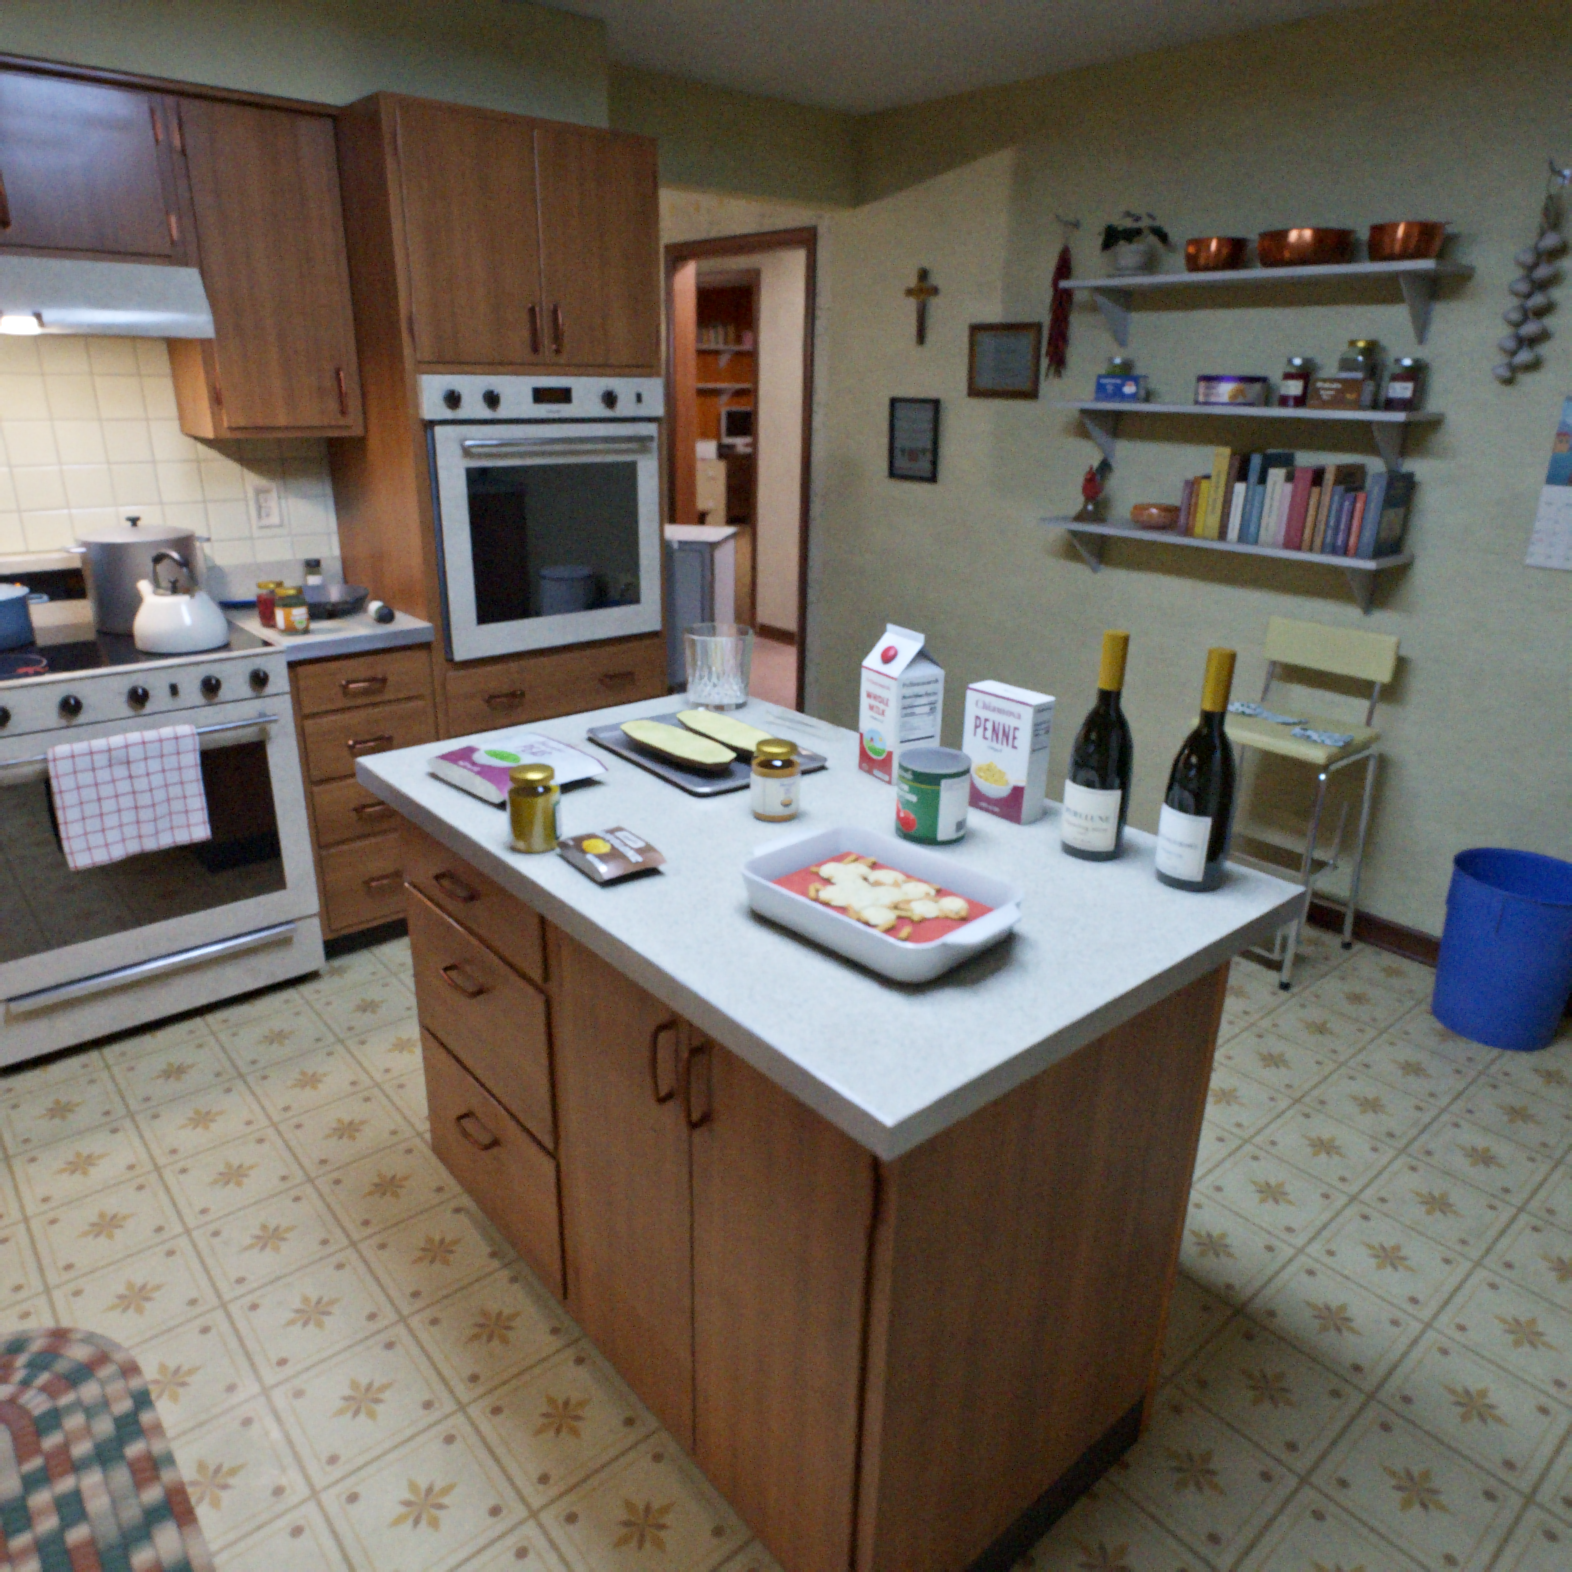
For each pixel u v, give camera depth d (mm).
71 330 2391
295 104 2640
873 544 4508
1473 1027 2794
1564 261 2613
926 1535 1344
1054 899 1441
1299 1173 2326
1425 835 3119
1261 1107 2536
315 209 2754
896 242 4098
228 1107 2473
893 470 4332
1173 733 3653
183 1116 2441
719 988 1219
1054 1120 1268
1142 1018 1343
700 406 12030
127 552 2661
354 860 2973
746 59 3404
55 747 2352
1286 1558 1564
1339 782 3271
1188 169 3232
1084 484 3484
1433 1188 2290
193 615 2571
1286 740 2903
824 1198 1174
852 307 4327
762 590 6890
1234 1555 1567
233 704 2614
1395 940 3231
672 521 5503
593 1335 1736
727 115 3766
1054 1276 1379
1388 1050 2762
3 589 2583
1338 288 2995
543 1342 1890
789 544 6610
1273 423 3200
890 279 4155
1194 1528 1603
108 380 2835
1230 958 1461
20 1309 1937
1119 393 3345
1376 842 3226
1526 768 2893
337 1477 1654
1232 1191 2271
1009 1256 1287
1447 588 2946
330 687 2806
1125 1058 1342
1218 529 3166
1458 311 2796
